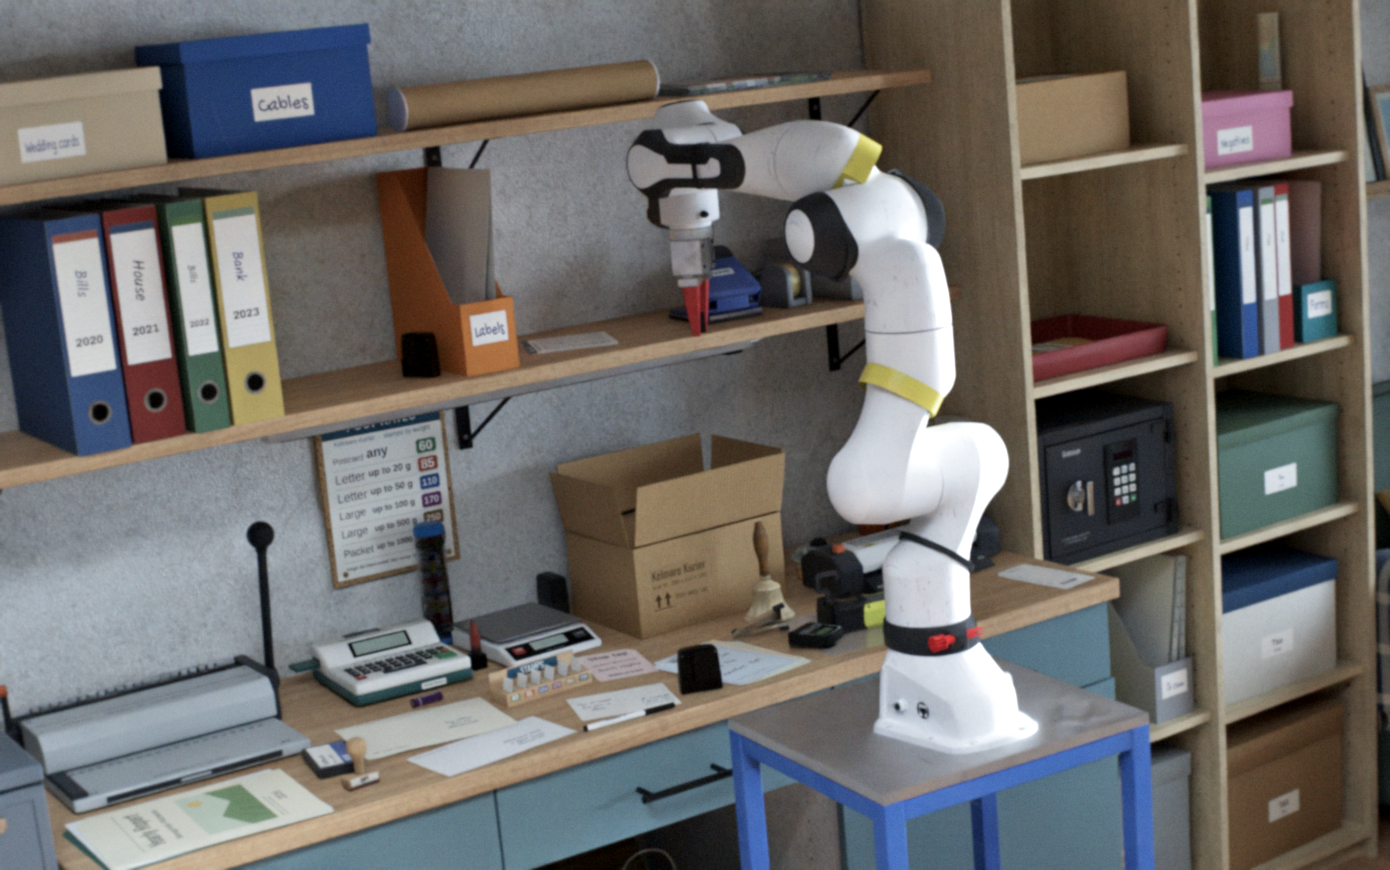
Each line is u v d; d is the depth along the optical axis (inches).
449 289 132.30
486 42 137.32
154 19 125.25
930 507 109.06
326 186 132.58
